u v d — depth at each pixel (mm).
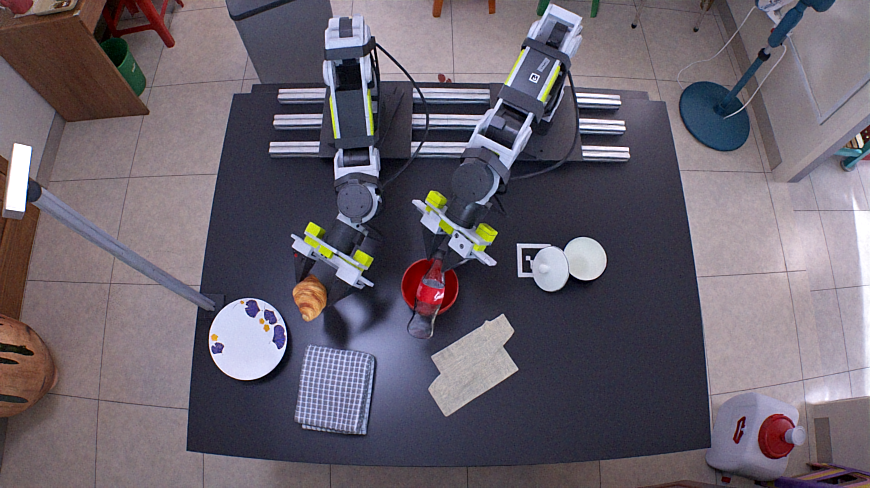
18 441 1761
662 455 1862
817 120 1926
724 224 2215
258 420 1101
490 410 1128
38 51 1786
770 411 1602
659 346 1185
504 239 1269
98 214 2143
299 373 1143
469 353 1163
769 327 2050
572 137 1334
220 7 2576
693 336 1195
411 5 2591
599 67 2490
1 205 1861
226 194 1290
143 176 2215
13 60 1808
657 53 2543
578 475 1836
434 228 972
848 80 1711
